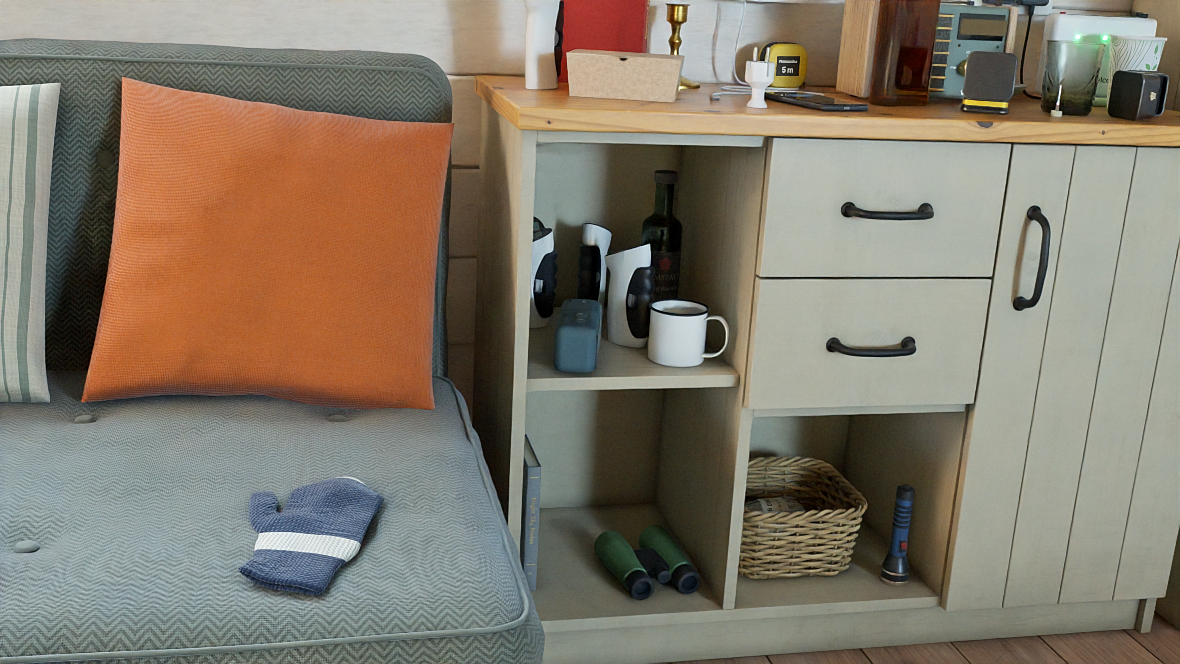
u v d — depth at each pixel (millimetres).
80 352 1620
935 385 1720
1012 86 1657
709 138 1571
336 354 1473
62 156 1553
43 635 986
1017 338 1727
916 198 1634
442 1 1828
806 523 1840
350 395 1485
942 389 1725
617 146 1928
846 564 1913
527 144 1524
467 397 2011
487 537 1202
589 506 2090
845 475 2167
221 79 1575
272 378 1462
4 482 1219
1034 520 1821
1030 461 1790
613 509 2084
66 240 1579
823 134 1566
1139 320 1762
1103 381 1778
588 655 1763
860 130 1575
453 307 1962
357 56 1636
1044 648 1891
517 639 1058
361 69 1622
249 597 1048
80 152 1561
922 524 1894
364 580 1090
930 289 1677
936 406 1754
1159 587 1906
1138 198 1706
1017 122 1620
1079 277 1721
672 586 1833
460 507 1253
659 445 2088
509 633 1056
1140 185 1701
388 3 1813
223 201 1464
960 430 1780
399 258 1526
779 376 1665
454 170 1905
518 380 1608
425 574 1109
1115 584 1888
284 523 1161
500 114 1694
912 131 1591
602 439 2063
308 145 1516
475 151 1901
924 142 1614
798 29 1956
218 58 1587
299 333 1463
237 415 1435
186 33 1766
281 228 1477
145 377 1432
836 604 1812
